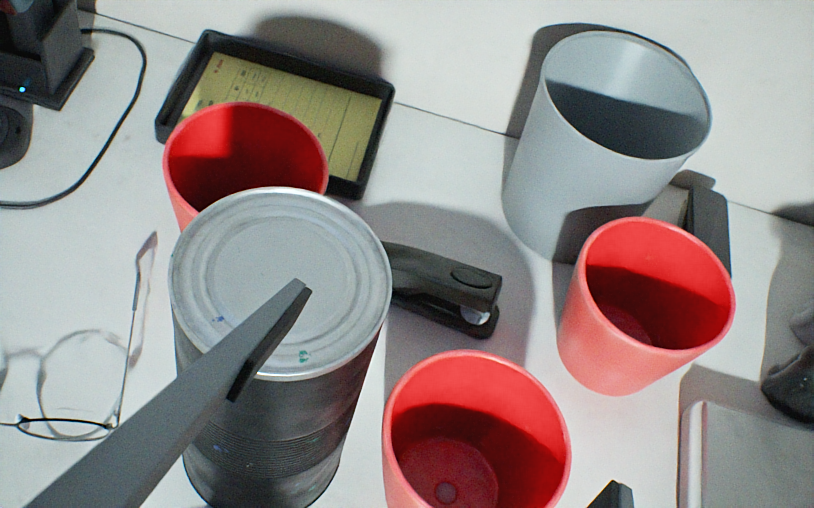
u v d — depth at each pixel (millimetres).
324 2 673
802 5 588
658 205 728
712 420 586
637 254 607
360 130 704
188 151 571
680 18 617
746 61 634
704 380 635
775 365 644
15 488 501
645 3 613
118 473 121
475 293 585
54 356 551
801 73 632
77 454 519
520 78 692
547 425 496
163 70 708
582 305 546
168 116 674
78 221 611
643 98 652
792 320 676
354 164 682
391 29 680
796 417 623
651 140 661
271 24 703
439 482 543
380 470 549
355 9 672
